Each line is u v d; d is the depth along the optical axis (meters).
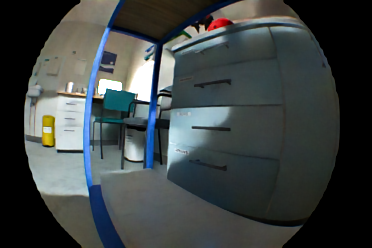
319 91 0.239
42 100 1.149
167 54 1.550
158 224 0.197
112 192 0.286
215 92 0.530
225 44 0.462
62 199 0.382
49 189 0.371
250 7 0.682
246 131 0.436
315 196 0.192
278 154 0.350
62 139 1.116
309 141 0.273
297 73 0.302
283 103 0.360
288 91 0.333
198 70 0.597
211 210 0.254
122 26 0.495
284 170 0.326
